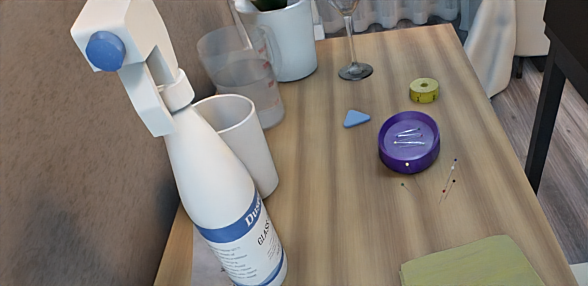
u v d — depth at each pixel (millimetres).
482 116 575
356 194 491
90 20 202
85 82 386
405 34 758
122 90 445
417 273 393
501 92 2247
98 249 376
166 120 246
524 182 484
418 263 399
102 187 392
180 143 283
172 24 585
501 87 2127
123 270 407
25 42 318
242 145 434
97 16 205
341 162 531
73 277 341
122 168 427
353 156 537
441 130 560
